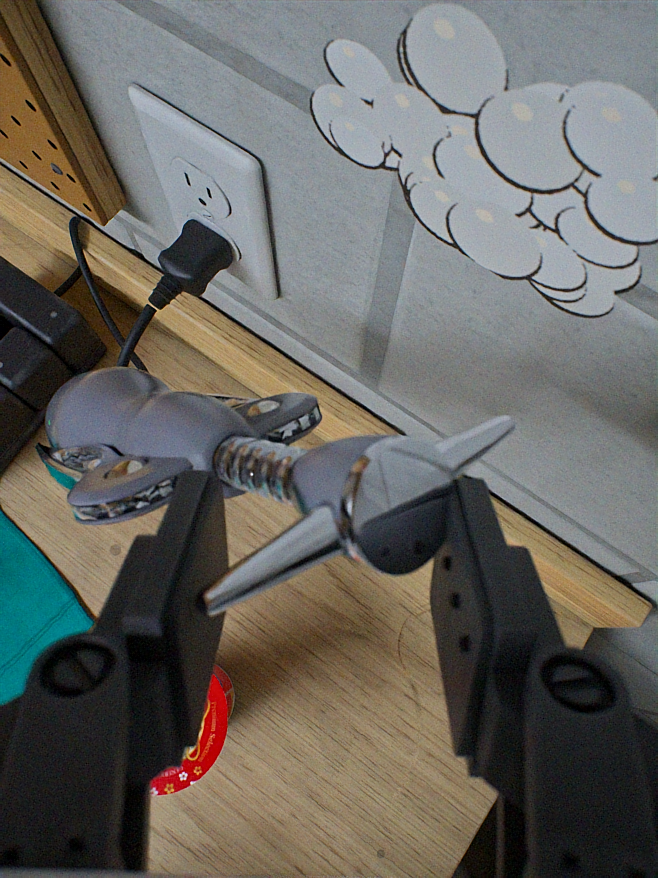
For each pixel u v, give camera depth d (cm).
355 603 45.8
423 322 28.7
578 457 30.2
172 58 24.1
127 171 35.6
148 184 35.3
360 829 41.7
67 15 26.1
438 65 16.7
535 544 40.2
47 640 44.7
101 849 6.2
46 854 6.1
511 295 23.1
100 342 49.3
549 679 8.3
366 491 10.3
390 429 42.3
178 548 9.8
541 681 8.0
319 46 18.8
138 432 17.4
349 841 41.5
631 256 18.0
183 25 22.2
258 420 17.3
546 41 14.4
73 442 21.3
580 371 24.3
